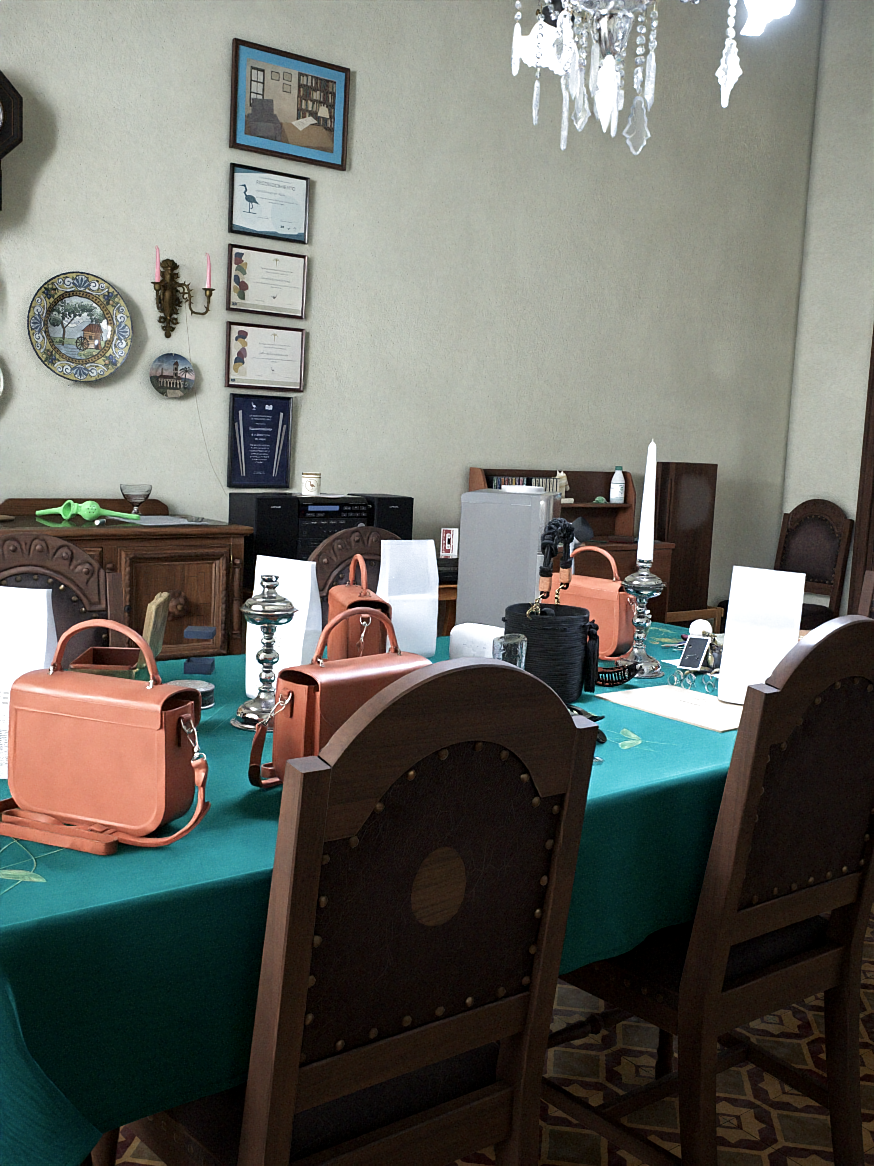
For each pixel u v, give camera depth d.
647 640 2.838
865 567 5.784
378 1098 1.352
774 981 1.765
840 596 5.813
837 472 5.896
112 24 3.735
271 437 4.258
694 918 1.702
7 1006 1.057
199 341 4.054
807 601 6.068
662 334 5.449
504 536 3.980
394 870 1.203
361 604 2.301
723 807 1.605
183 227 3.966
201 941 1.198
